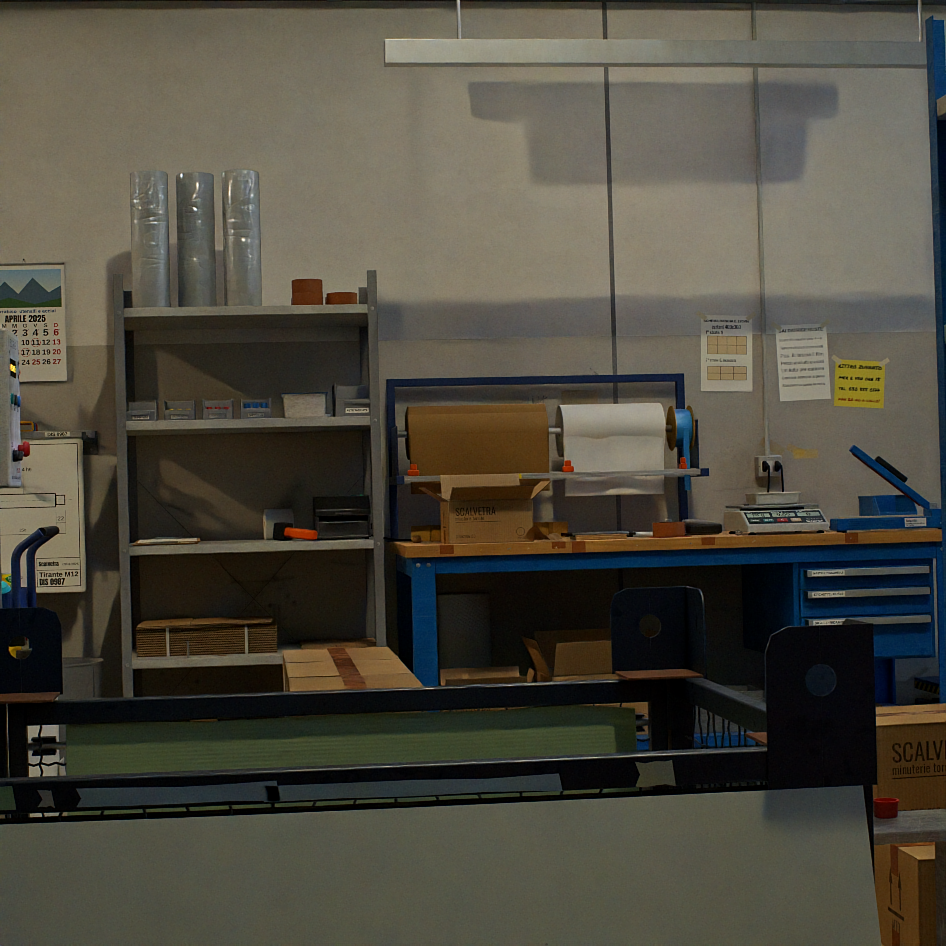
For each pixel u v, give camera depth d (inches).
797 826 89.54
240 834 86.77
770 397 290.79
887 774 148.58
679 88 289.78
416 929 86.23
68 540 270.77
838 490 291.85
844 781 90.41
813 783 90.23
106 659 278.66
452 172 285.55
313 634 282.23
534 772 88.86
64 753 262.66
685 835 88.86
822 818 89.79
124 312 258.64
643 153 288.99
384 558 283.60
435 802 88.66
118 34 280.03
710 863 88.56
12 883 85.02
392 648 283.57
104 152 279.57
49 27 278.86
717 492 289.63
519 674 285.73
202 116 281.31
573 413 273.64
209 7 281.64
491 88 286.40
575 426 272.80
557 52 244.49
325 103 283.46
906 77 294.01
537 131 287.13
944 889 125.50
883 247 293.20
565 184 287.52
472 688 126.89
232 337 281.41
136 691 278.83
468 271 285.63
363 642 273.50
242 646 264.19
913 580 261.55
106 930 84.80
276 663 260.42
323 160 283.32
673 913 87.65
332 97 283.59
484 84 286.29
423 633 253.58
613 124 288.51
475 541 256.06
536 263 286.85
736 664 289.63
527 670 285.88
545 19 287.50
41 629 124.91
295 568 282.05
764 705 108.25
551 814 88.53
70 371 278.59
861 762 90.52
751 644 283.41
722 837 89.01
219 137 281.57
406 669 177.06
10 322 277.31
